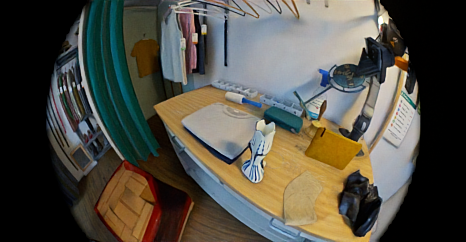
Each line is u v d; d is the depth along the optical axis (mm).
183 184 1015
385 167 229
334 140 247
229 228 686
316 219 151
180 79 762
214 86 871
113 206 317
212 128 382
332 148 257
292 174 281
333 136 247
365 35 173
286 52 534
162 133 1656
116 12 255
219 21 689
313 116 489
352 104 386
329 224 133
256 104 571
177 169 1159
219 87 839
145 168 1090
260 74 712
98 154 816
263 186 259
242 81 834
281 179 272
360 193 135
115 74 591
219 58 874
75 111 386
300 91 585
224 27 680
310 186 238
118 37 453
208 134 358
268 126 221
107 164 946
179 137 403
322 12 277
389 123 204
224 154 306
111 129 626
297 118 471
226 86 787
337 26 268
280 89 667
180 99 687
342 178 232
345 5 156
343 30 256
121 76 578
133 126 899
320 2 245
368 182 128
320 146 282
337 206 165
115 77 600
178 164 1218
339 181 227
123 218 290
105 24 260
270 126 218
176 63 689
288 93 642
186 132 428
